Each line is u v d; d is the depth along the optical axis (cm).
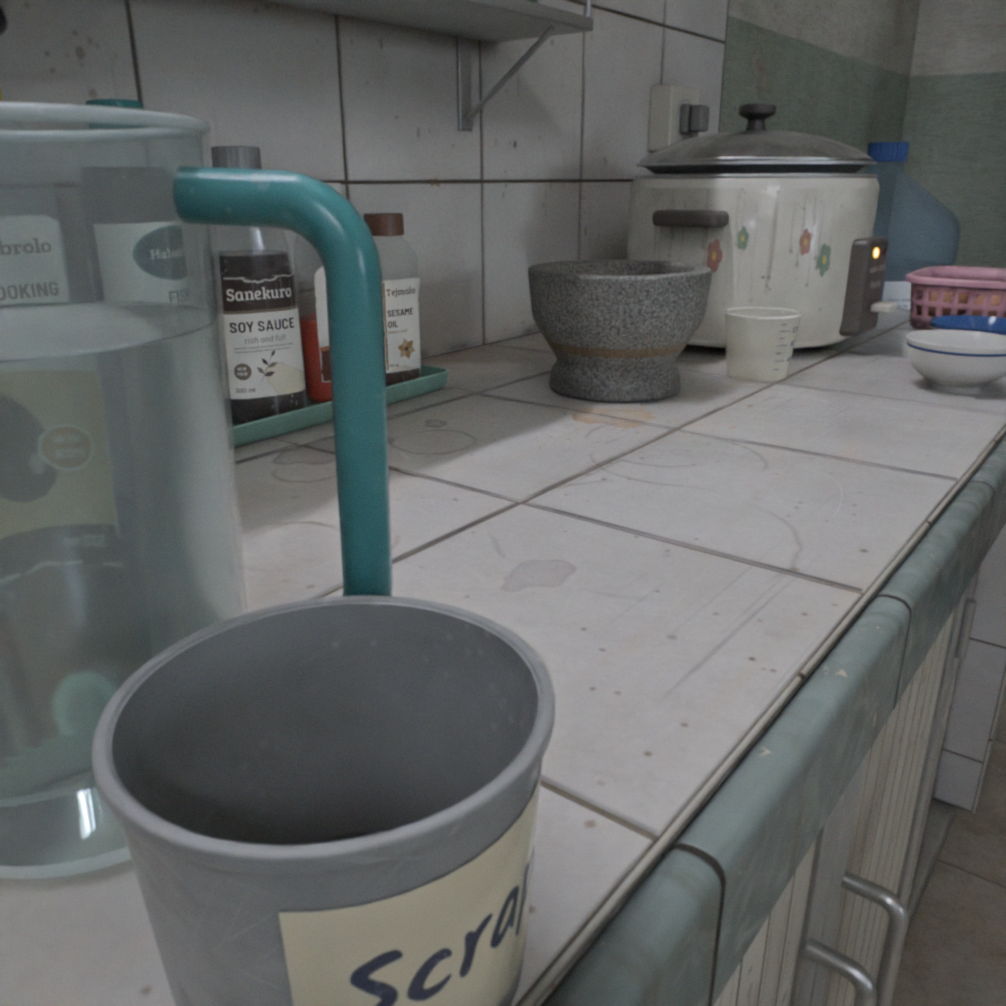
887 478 55.1
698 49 126.5
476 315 99.2
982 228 212.5
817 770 30.5
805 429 66.0
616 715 30.9
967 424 67.2
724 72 135.9
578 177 109.3
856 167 89.3
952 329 83.8
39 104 17.5
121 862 24.0
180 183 20.6
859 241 88.5
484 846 16.2
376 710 23.7
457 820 15.0
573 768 28.1
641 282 68.3
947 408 71.9
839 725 31.8
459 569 42.5
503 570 42.4
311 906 14.9
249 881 14.7
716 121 135.5
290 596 39.9
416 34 83.2
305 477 55.9
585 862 24.2
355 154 80.4
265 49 70.8
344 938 15.2
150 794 19.4
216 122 68.7
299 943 15.2
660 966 21.4
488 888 16.7
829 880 46.2
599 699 31.8
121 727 18.1
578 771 28.0
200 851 14.3
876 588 40.5
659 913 22.3
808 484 54.1
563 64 102.1
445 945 16.3
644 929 21.9
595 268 81.5
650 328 70.1
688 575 41.8
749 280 87.9
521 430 66.2
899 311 124.7
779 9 146.8
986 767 134.4
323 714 23.5
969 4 201.3
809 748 29.3
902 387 79.1
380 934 15.4
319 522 48.5
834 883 47.6
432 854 15.3
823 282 88.6
